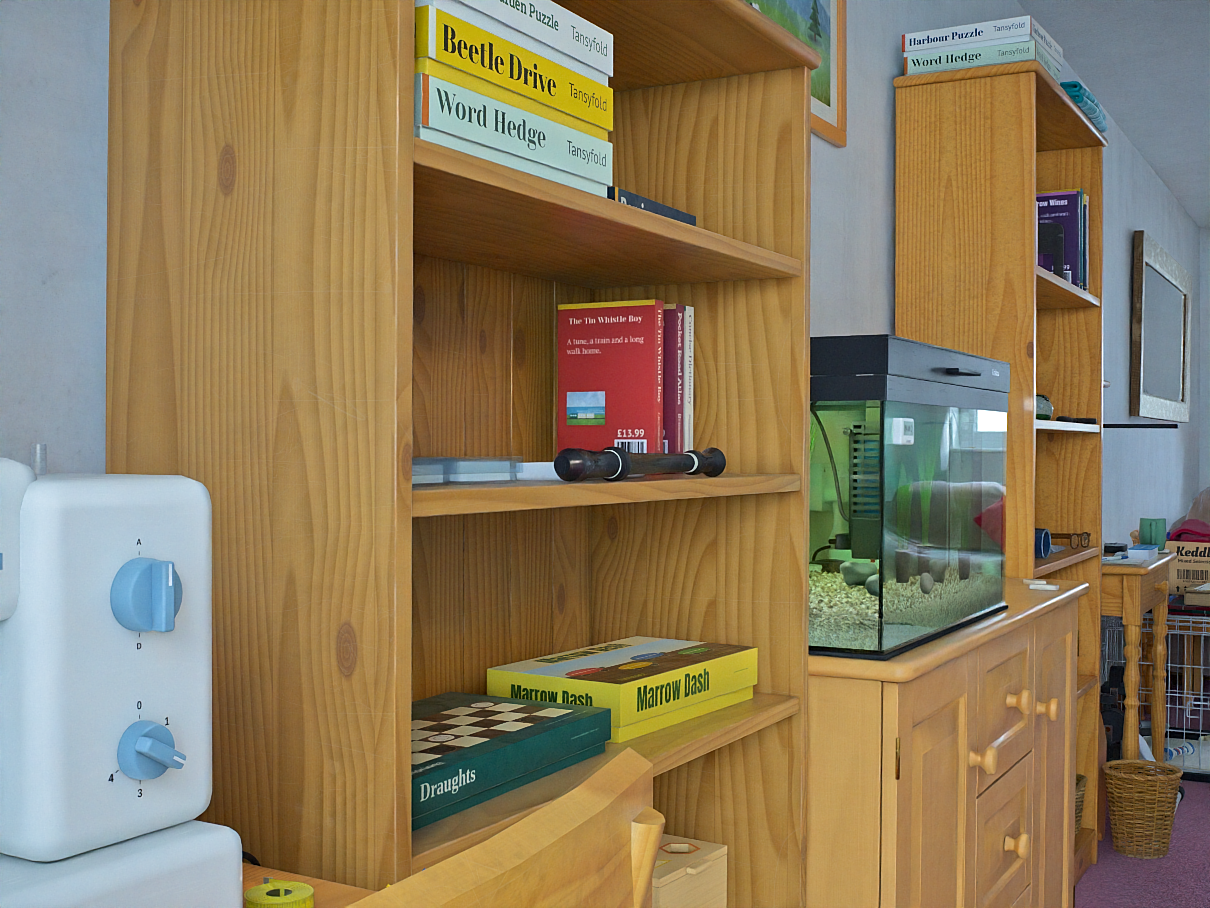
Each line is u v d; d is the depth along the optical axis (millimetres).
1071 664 2532
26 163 1046
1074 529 3385
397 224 940
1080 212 3258
